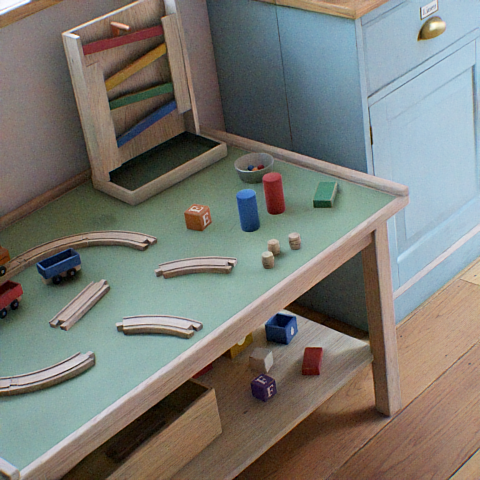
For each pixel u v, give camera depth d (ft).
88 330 7.166
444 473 8.349
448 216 10.104
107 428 6.699
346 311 9.956
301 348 8.892
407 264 9.780
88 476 7.945
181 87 8.791
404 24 8.824
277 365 8.753
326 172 8.447
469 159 10.069
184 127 9.099
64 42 8.124
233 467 7.870
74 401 6.587
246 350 8.963
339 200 8.107
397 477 8.377
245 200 7.772
